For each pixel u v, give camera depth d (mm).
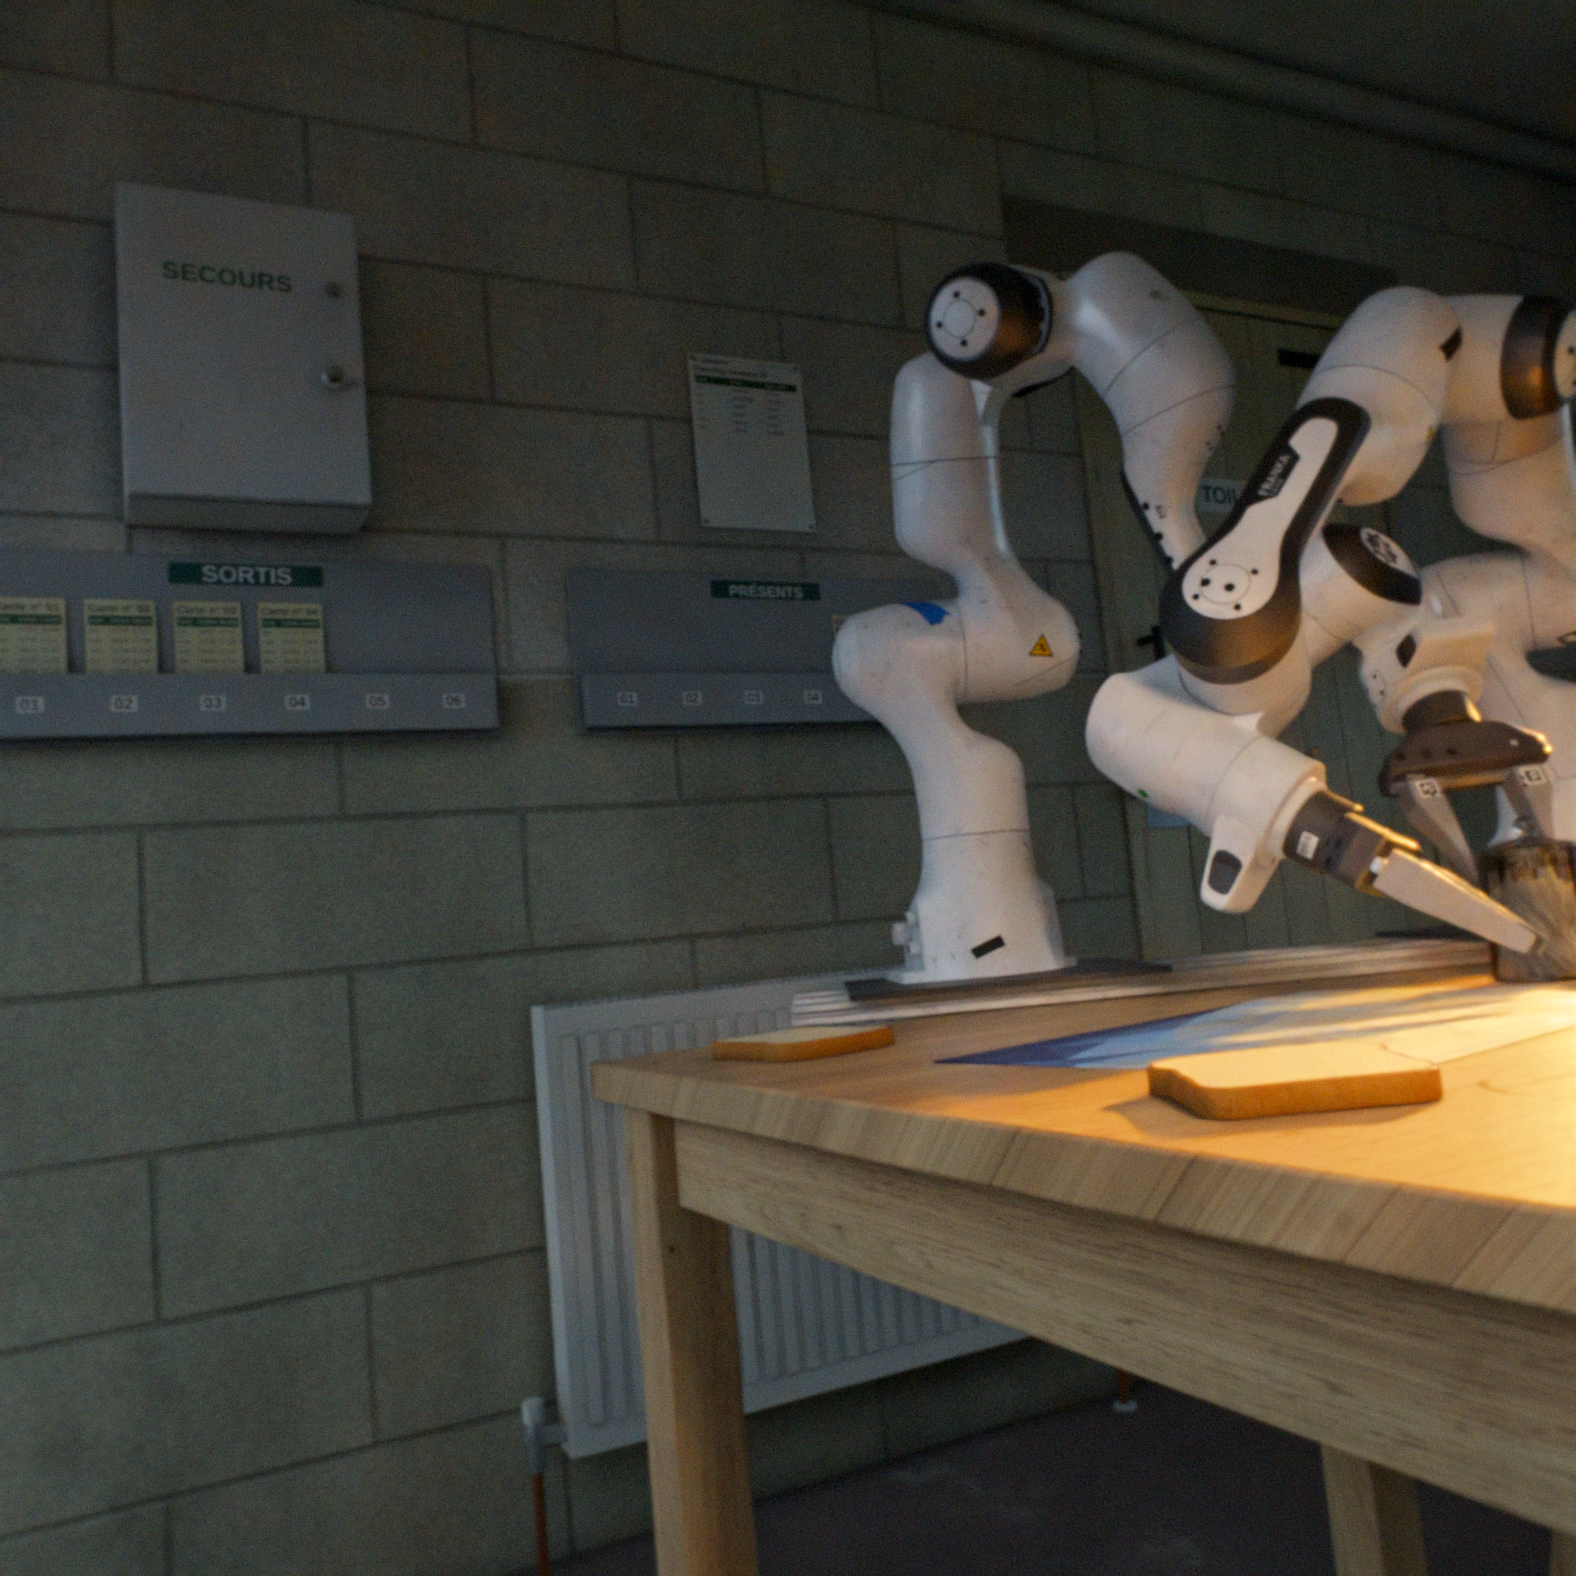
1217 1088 563
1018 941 1345
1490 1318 440
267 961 1863
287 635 1927
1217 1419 2209
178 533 1891
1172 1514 1889
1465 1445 449
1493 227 3335
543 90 2240
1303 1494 1912
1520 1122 499
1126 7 2770
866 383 2442
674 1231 1054
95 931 1776
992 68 2684
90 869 1784
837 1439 2130
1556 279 3420
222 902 1849
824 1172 844
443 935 1973
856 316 2453
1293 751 1025
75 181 1898
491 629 2064
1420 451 1116
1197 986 1275
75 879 1775
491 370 2130
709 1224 1067
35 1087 1721
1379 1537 1321
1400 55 3022
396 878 1955
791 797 2255
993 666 1390
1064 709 2534
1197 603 992
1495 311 1168
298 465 1837
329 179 2059
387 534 2020
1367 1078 557
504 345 2145
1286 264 2976
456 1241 1920
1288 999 1078
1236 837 1012
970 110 2643
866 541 2394
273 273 1859
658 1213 1050
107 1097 1755
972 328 1243
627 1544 1955
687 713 2158
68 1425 1685
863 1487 2074
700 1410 1043
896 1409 2181
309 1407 1807
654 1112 991
